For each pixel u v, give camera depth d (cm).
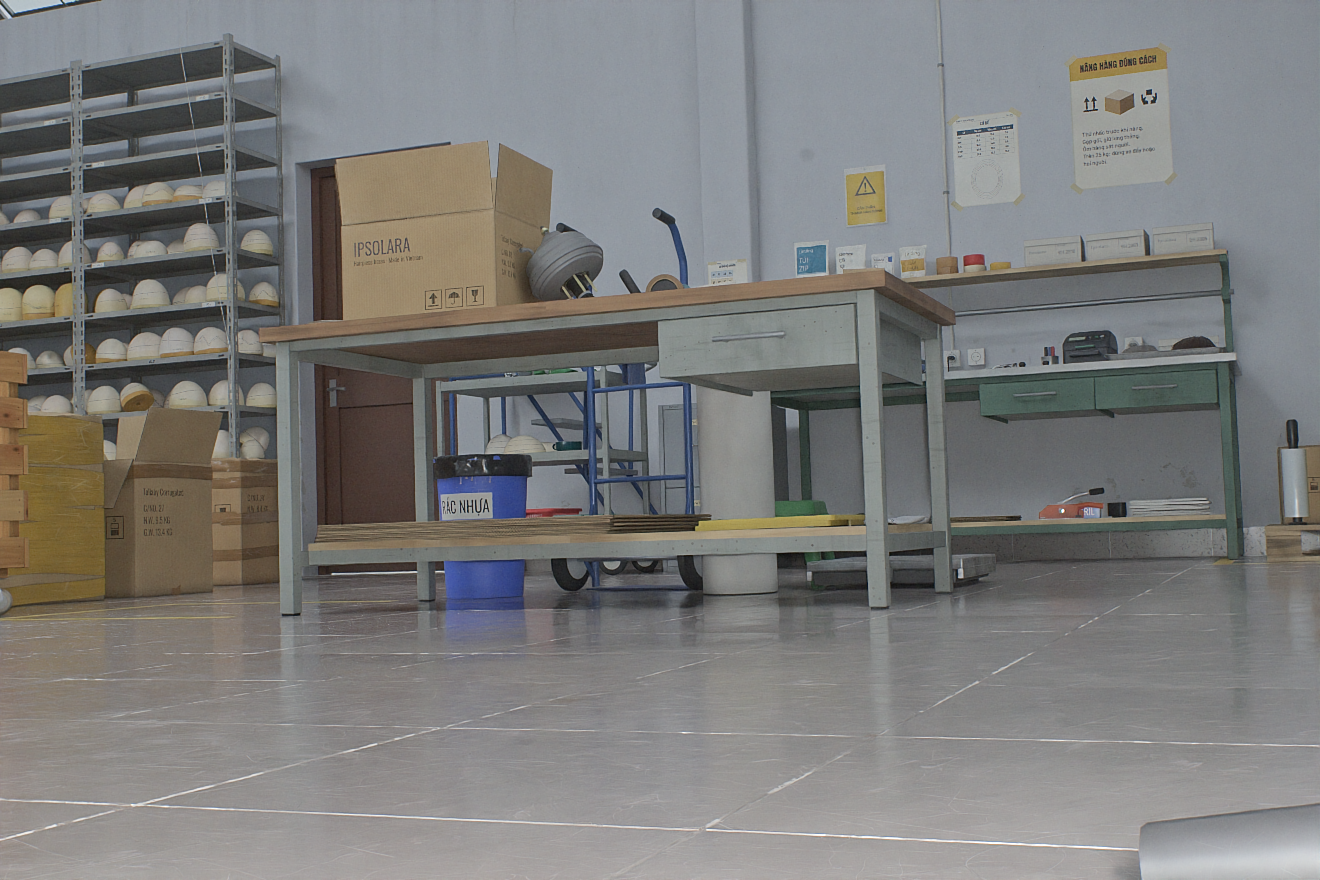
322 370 869.9
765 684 181.2
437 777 118.5
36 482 528.1
